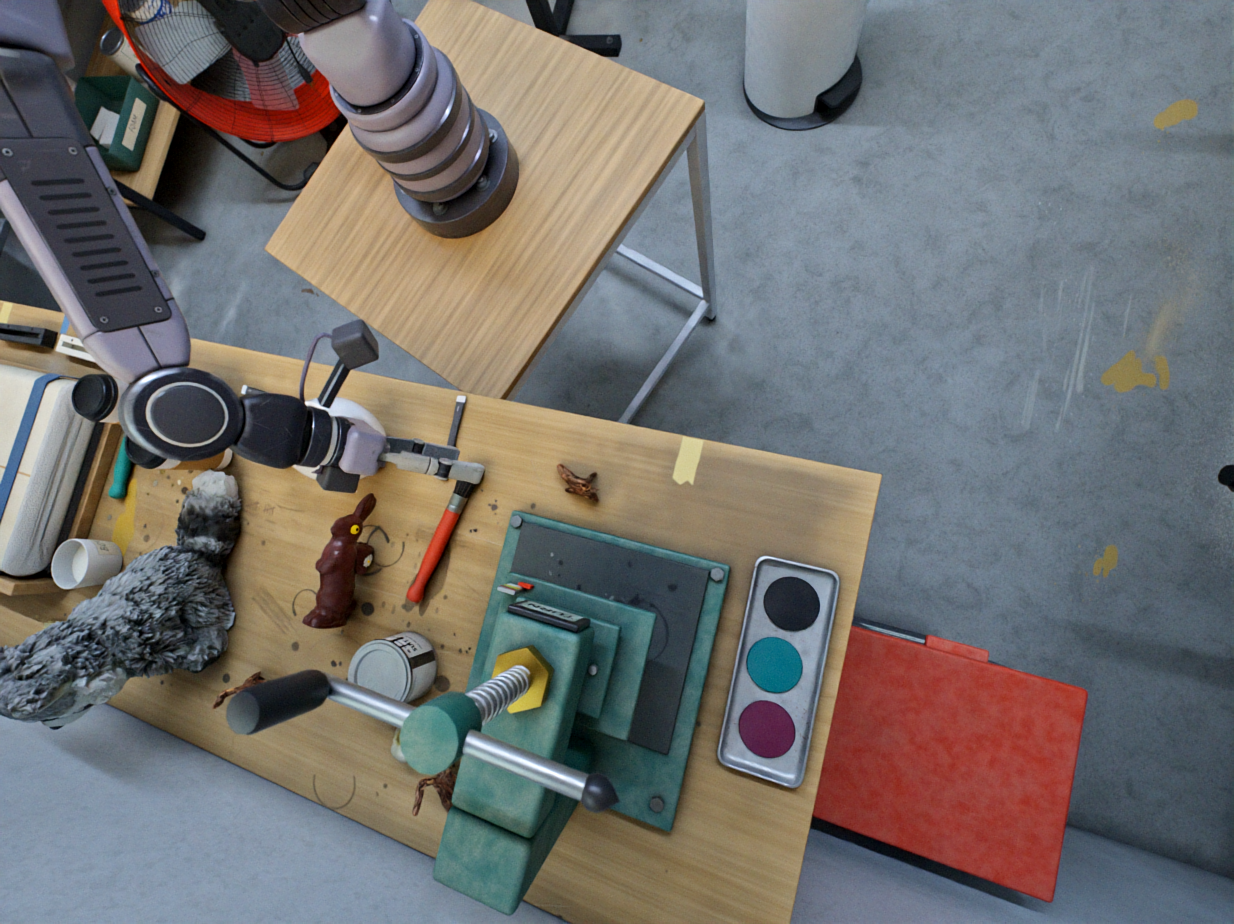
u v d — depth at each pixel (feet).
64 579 2.465
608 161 2.660
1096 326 4.269
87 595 2.574
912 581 4.339
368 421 2.042
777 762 1.745
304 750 2.179
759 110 5.152
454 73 2.264
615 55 5.665
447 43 3.010
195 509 2.282
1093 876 3.166
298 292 6.302
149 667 2.087
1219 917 3.041
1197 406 4.036
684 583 1.814
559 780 0.831
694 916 1.751
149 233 7.050
